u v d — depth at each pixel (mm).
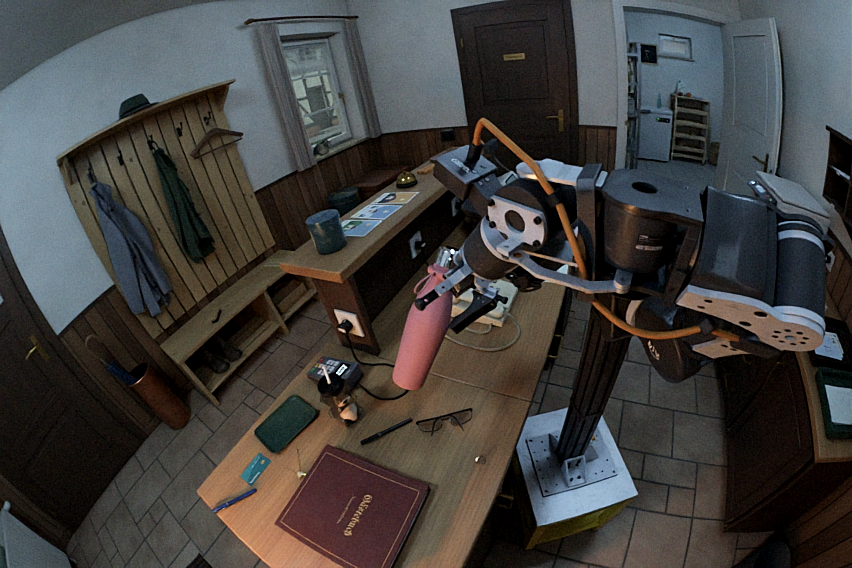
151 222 1589
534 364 854
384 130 3295
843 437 317
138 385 1462
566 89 2230
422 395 839
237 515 607
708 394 1330
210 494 652
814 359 551
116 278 1438
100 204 1201
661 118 3852
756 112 1181
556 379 1660
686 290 171
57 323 1112
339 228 851
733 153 1652
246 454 750
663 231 174
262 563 1064
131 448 1542
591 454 818
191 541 1119
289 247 2669
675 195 171
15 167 655
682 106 3975
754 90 1123
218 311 1880
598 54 1945
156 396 1567
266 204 2378
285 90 2167
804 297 116
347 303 875
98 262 1336
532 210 219
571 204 229
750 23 809
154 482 1396
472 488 618
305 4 2094
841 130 432
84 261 1250
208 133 1739
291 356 2159
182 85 1524
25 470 697
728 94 1559
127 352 1561
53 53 555
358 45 2677
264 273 2242
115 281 1434
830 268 711
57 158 826
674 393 1403
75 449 1144
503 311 987
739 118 1454
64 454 1054
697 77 3534
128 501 1261
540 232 223
